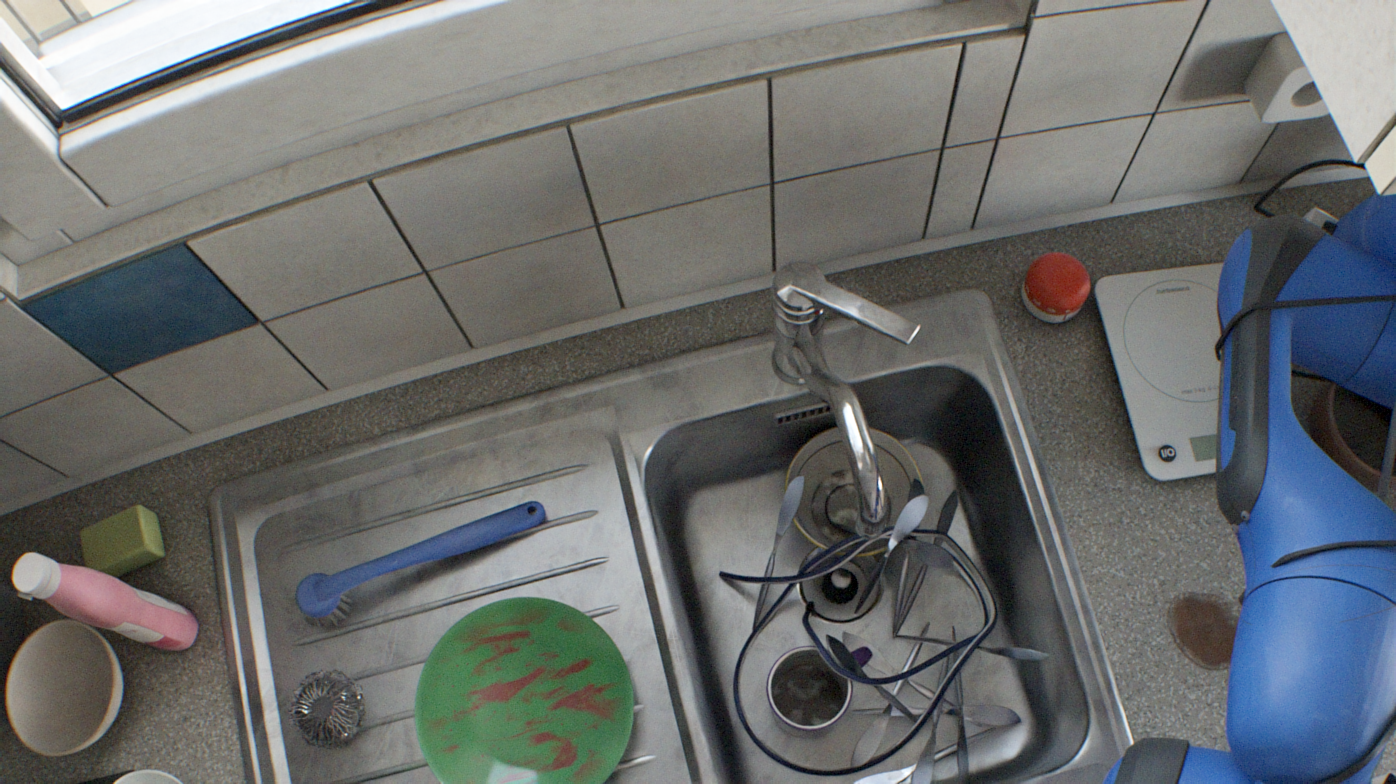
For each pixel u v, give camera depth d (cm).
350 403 99.6
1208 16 74.0
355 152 71.1
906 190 90.9
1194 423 96.5
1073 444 98.3
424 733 92.6
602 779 91.7
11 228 65.8
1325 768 56.6
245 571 96.7
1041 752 106.0
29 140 56.3
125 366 82.7
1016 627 108.9
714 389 99.2
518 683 94.4
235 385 91.7
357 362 94.6
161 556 96.6
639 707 94.8
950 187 92.0
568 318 98.0
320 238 75.5
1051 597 96.6
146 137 60.5
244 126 62.9
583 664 94.3
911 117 80.4
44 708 92.2
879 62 72.9
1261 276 68.2
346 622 96.4
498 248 83.9
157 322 78.5
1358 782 57.7
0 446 87.0
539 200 79.2
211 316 80.3
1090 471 97.8
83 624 90.0
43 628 90.0
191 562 97.1
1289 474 62.3
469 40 62.1
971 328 100.1
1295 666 57.4
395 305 87.5
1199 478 97.7
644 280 95.1
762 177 83.9
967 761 107.0
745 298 101.0
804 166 83.8
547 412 98.9
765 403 99.2
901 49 72.6
